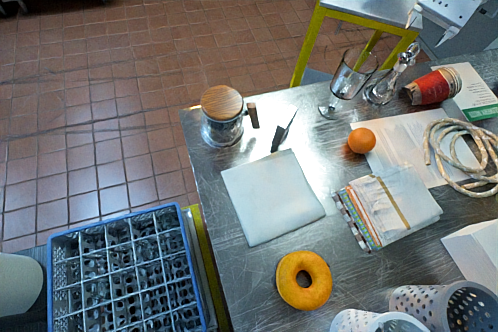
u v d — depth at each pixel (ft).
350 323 1.306
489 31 5.720
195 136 1.951
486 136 2.144
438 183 1.945
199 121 2.012
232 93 1.655
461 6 1.842
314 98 2.209
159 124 5.390
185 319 3.152
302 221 1.691
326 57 6.679
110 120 5.338
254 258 1.608
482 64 2.596
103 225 3.280
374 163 1.975
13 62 5.785
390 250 1.697
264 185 1.810
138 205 4.624
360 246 1.693
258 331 1.439
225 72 6.163
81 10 6.701
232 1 7.369
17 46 5.994
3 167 4.720
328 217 1.762
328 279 1.441
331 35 7.079
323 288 1.415
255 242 1.622
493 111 2.318
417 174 1.932
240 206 1.724
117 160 4.971
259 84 6.086
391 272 1.636
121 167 4.909
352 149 1.949
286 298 1.406
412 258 1.685
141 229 3.887
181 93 5.787
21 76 5.634
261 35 6.837
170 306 2.877
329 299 1.539
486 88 2.441
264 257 1.615
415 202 1.801
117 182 4.775
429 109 2.268
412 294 1.402
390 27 3.056
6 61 5.781
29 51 5.961
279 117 2.091
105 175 4.814
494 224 1.556
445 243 1.719
